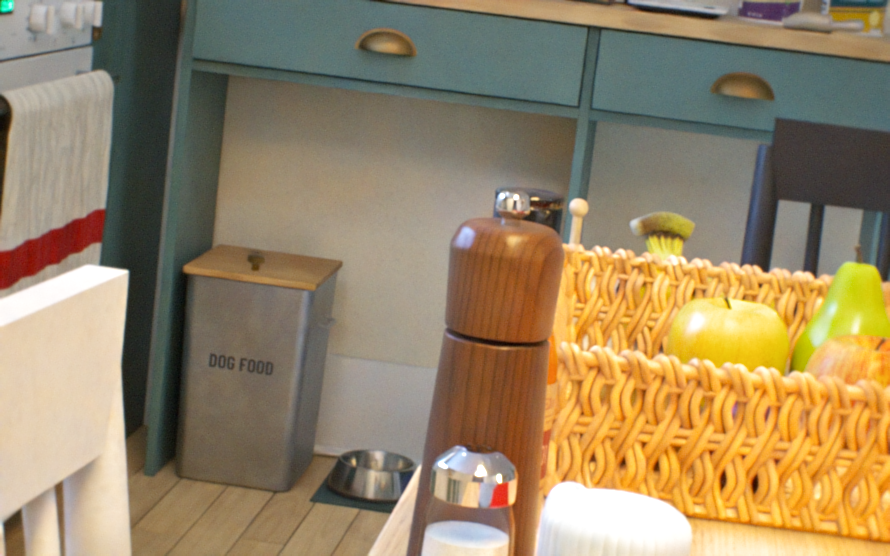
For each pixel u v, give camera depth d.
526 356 0.850
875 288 1.267
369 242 3.836
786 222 3.731
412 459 3.862
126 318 3.720
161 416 3.618
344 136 3.810
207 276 3.718
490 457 0.801
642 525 0.711
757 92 3.338
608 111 3.416
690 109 3.380
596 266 1.349
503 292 0.841
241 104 3.825
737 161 3.724
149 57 3.635
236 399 3.592
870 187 1.956
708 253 3.758
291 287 3.539
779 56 3.348
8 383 0.755
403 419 3.864
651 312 1.348
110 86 3.058
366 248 3.839
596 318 1.351
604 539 0.707
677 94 3.379
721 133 3.398
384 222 3.827
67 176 2.892
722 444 1.044
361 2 3.422
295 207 3.844
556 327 1.167
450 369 0.856
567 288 1.347
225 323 3.570
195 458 3.622
